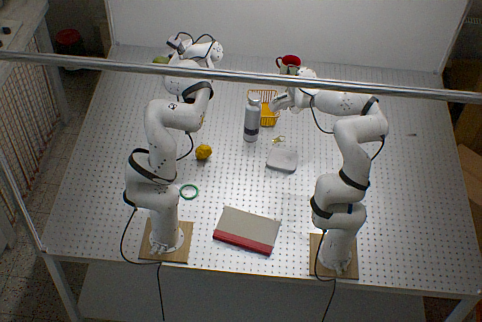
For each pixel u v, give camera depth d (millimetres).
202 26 2662
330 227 1822
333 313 2602
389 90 1289
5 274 2897
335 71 2731
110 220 2121
